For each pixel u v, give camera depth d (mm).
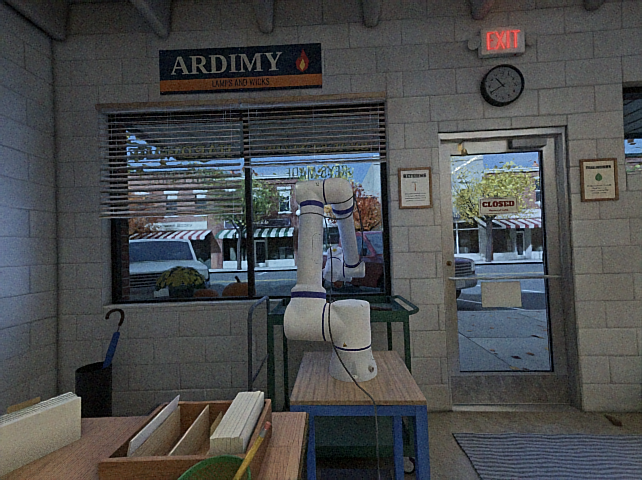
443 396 2160
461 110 2201
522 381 2222
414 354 2173
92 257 2264
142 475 397
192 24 2279
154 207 2208
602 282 2143
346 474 1280
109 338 2247
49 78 2271
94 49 2300
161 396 2225
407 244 2192
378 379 1094
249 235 2321
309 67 2238
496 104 2170
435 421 2044
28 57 2125
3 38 1975
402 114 2214
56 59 2307
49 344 2194
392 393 988
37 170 2145
